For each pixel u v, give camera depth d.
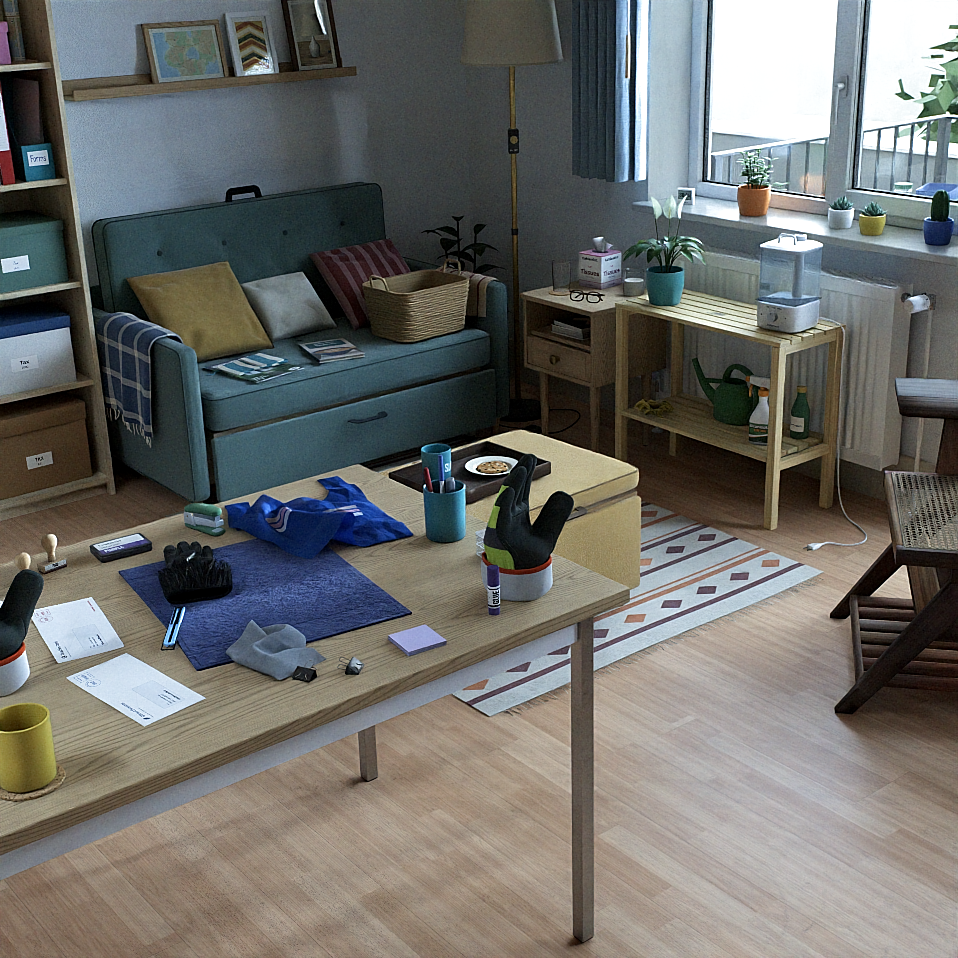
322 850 3.038
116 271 5.031
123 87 4.976
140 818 2.032
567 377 5.147
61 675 2.243
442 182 6.061
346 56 5.615
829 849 2.993
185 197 5.347
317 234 5.498
